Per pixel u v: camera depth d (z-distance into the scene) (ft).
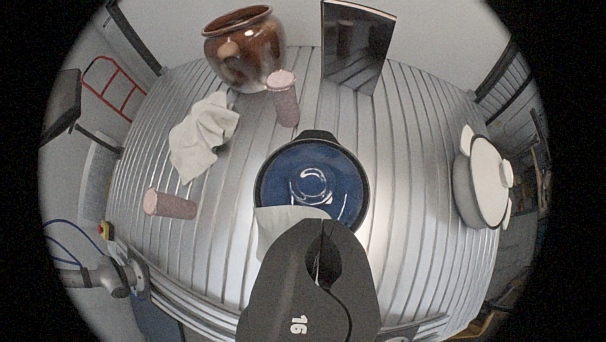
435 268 0.813
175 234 1.094
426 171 1.049
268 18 0.823
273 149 1.217
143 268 0.866
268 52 1.005
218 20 0.905
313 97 1.327
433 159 1.068
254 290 0.221
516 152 0.490
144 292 0.788
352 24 0.733
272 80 0.864
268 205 0.738
